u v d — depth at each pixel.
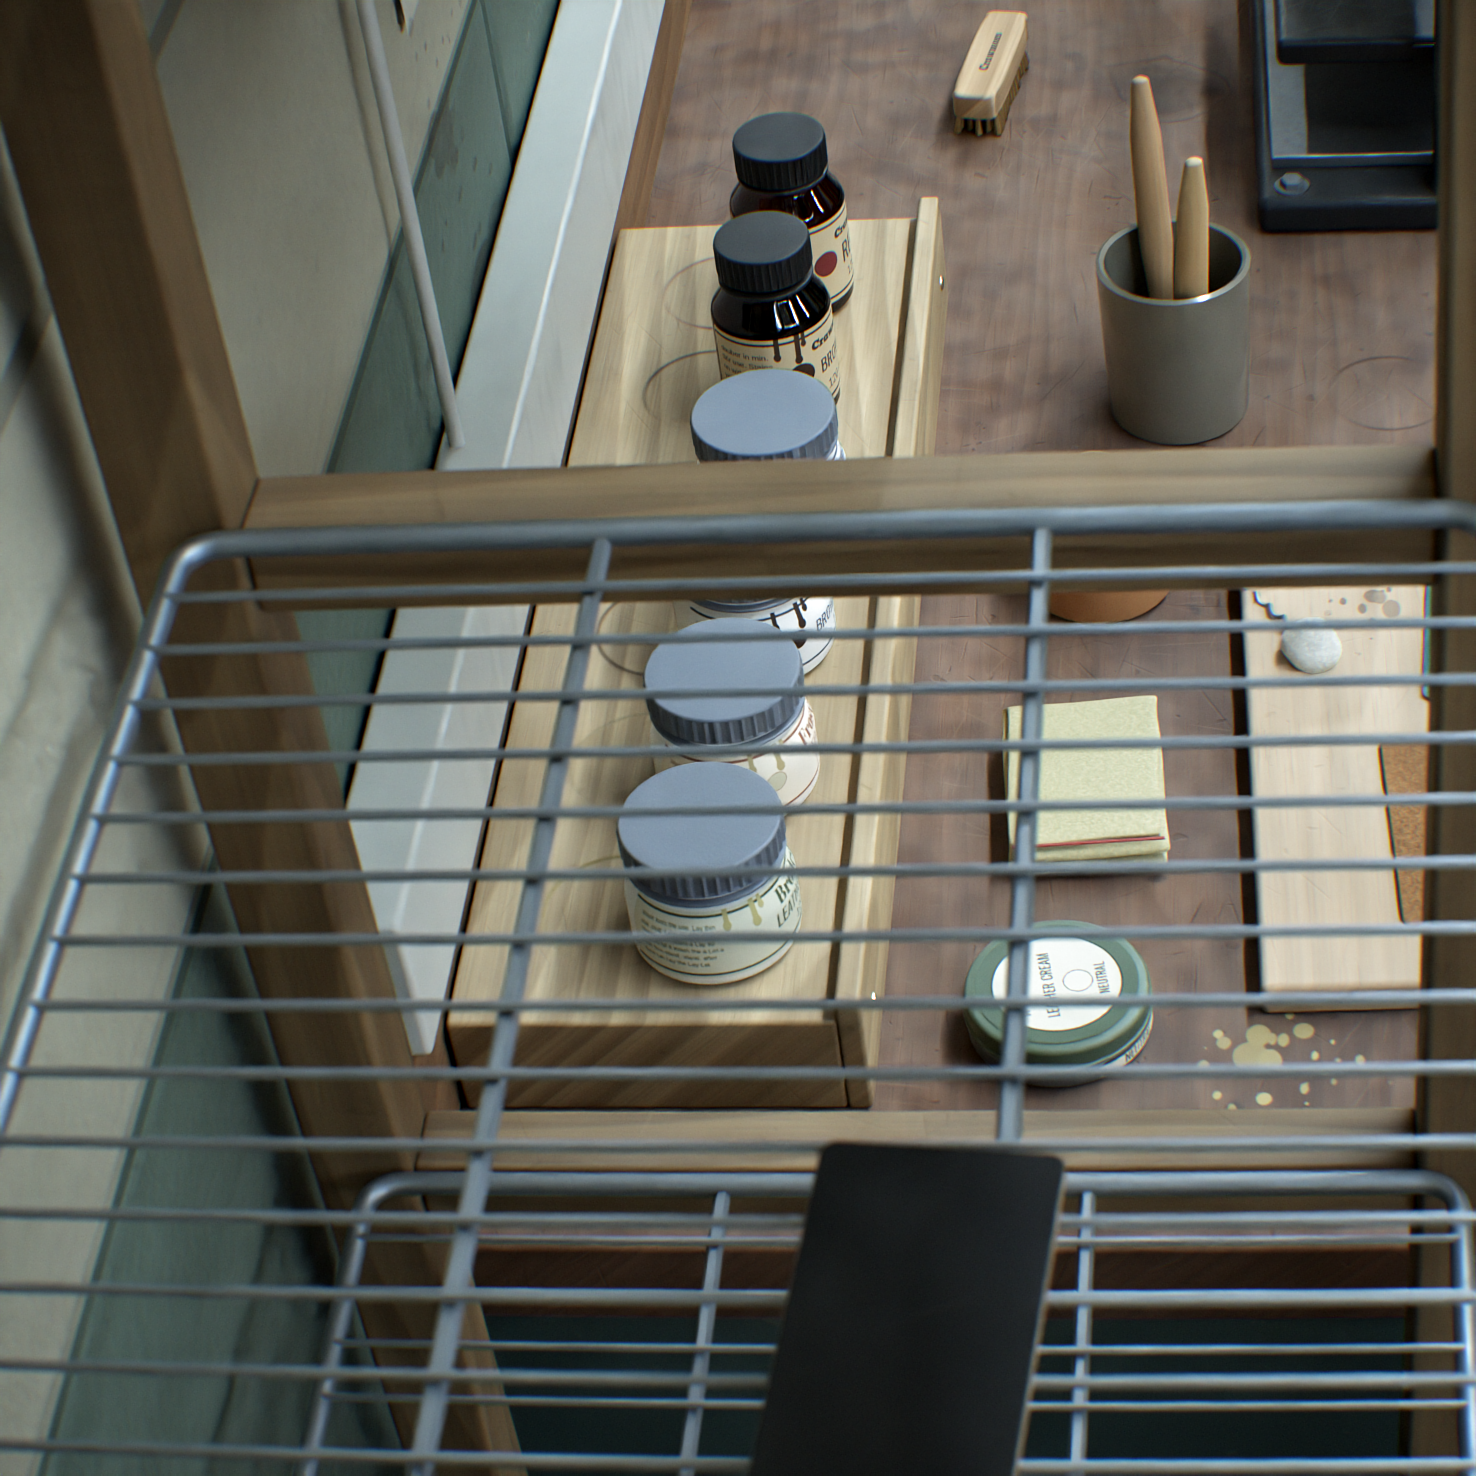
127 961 1.033
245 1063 1.150
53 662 0.973
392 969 1.233
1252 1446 1.383
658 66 1.852
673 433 1.585
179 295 0.924
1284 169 1.741
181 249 0.926
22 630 0.948
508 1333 1.377
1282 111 1.766
